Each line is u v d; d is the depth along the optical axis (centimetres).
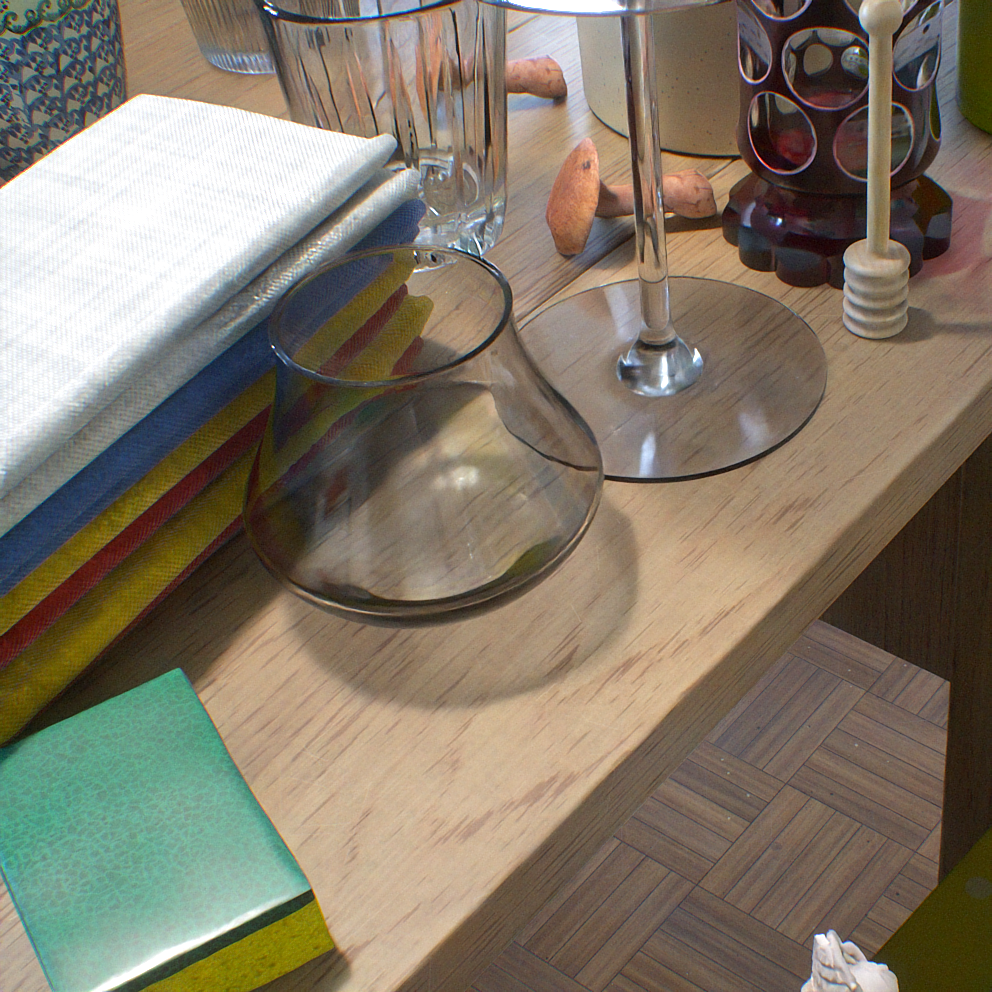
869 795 134.3
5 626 40.6
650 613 44.6
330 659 44.0
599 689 42.7
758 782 135.9
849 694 142.3
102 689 43.6
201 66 69.9
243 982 36.2
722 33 58.1
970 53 60.9
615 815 41.8
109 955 34.6
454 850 39.2
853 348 52.7
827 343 53.0
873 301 52.1
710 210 58.0
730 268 56.4
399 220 48.8
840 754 137.6
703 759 138.0
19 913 35.6
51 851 36.7
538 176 61.5
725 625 44.2
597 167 55.2
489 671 43.4
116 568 44.2
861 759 137.1
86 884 36.0
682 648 43.6
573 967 123.9
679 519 47.3
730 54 58.7
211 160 48.0
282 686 43.4
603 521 47.4
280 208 45.5
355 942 37.4
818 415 50.4
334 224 46.7
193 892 35.7
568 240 56.4
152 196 46.7
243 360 44.4
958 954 71.0
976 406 51.1
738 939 125.0
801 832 132.0
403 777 40.9
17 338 41.9
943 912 72.6
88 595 43.5
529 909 40.0
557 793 40.3
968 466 77.9
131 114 50.5
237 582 46.3
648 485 48.4
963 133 62.3
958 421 50.3
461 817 39.9
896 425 49.8
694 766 137.5
